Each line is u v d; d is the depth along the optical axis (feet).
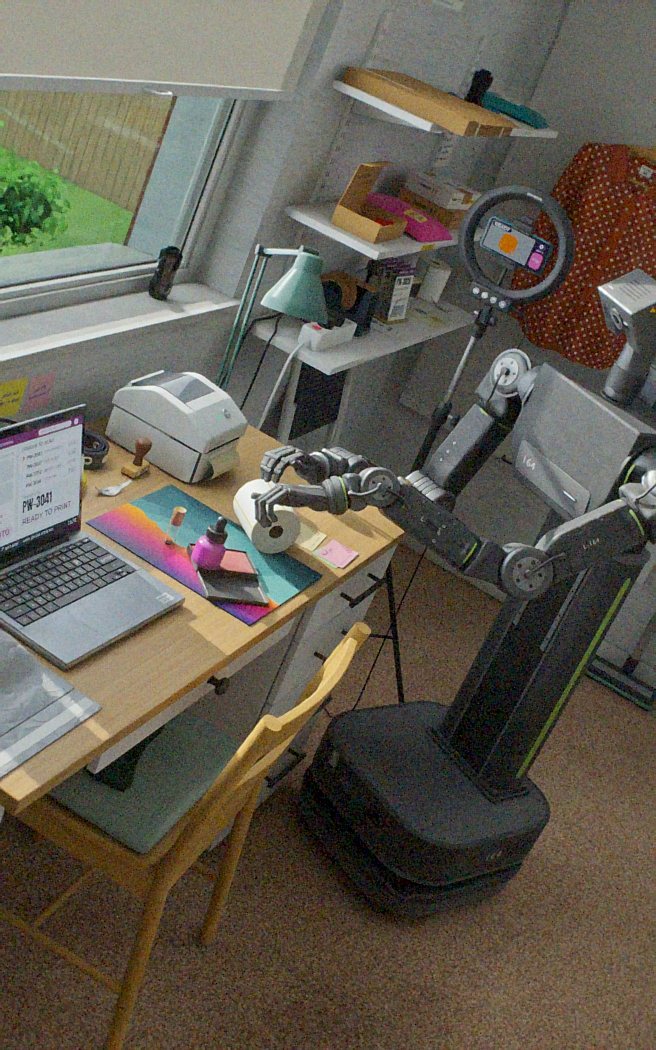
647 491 7.198
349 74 8.787
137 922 7.888
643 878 10.270
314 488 7.006
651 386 7.981
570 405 7.691
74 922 7.686
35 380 7.549
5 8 5.675
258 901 8.464
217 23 7.336
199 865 7.710
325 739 9.041
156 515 7.355
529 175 12.312
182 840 6.139
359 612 8.775
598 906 9.735
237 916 8.267
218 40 7.450
